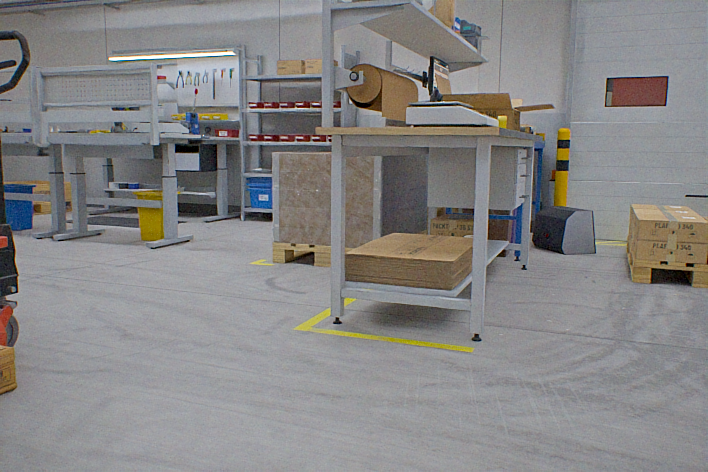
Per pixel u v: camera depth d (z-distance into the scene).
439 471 1.605
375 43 6.515
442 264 2.779
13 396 2.051
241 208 6.830
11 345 2.463
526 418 1.926
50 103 5.131
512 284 3.818
